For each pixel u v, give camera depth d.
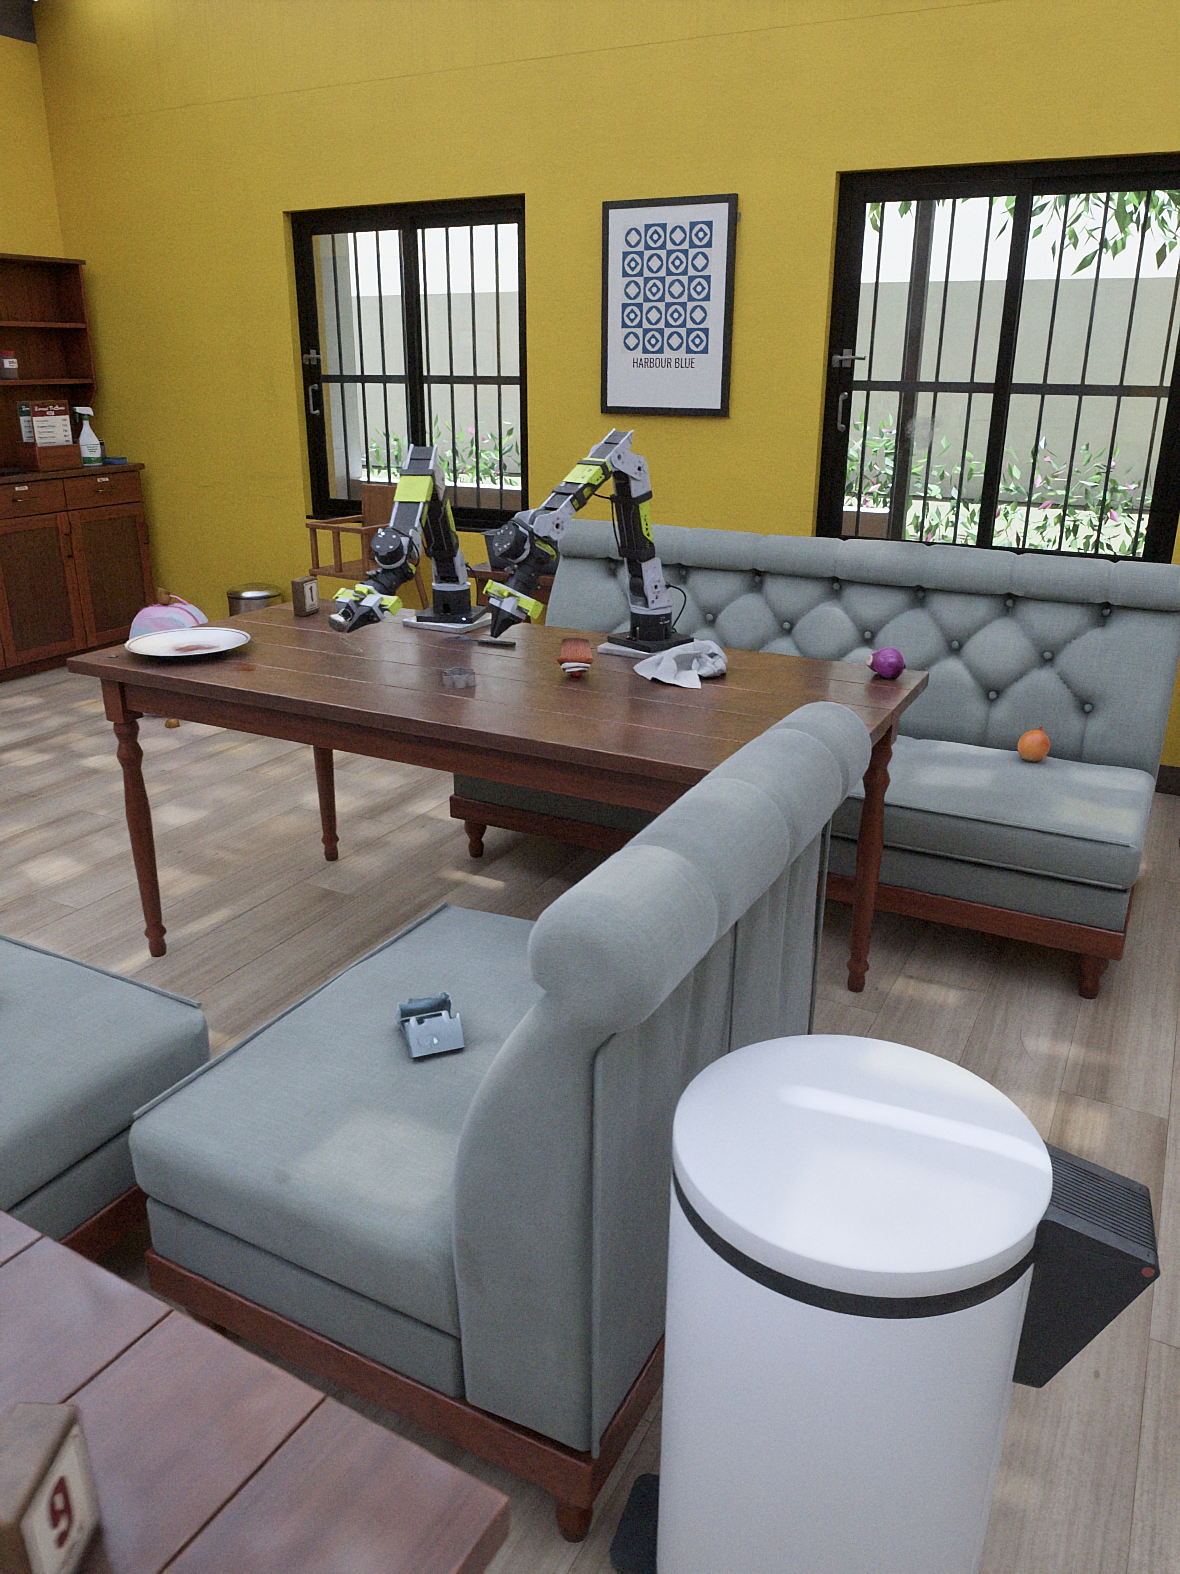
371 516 4.898
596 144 4.098
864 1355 0.937
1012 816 2.552
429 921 2.089
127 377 5.505
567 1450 1.301
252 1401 0.713
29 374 5.373
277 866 3.278
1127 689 2.845
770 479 4.178
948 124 3.559
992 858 2.574
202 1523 0.637
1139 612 2.868
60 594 5.270
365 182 4.581
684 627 3.379
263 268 4.940
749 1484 1.035
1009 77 3.443
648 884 1.100
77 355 5.481
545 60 4.090
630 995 1.041
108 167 5.170
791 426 4.083
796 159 3.800
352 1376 1.438
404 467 2.486
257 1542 0.626
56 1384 0.723
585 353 4.365
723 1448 1.046
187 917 2.974
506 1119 1.160
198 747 4.282
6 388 5.282
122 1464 0.670
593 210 4.179
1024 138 3.475
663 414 4.269
